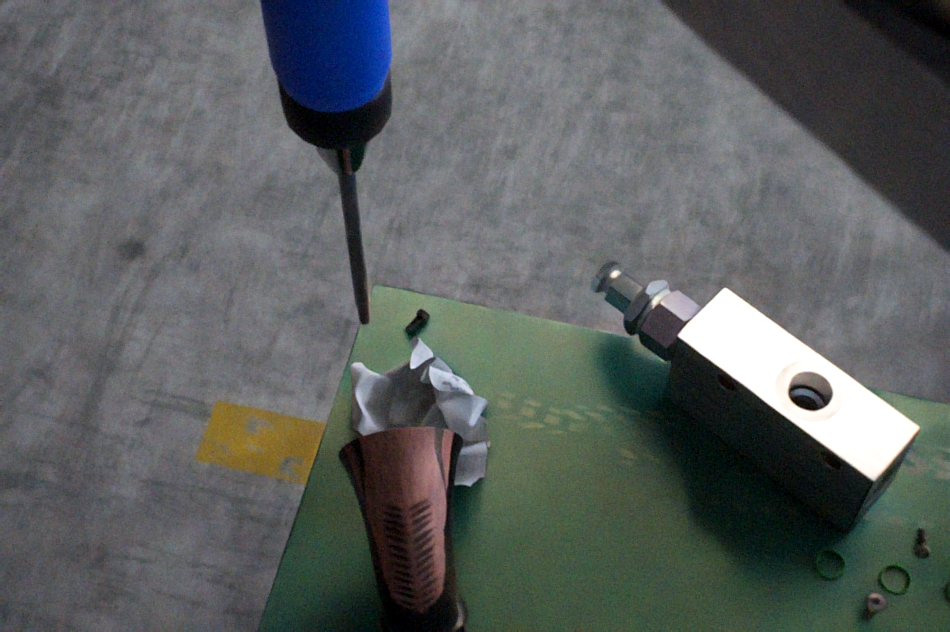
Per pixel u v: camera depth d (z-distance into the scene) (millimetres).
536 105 1968
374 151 1930
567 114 1961
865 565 746
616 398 790
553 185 1906
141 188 1899
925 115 184
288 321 1807
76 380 1767
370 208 1887
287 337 1797
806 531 755
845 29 187
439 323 811
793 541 752
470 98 1972
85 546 1667
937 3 178
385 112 496
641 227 1876
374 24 456
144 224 1873
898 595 739
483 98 1973
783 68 202
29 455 1720
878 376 1776
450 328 810
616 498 762
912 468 772
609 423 783
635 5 2051
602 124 1953
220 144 1934
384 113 495
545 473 769
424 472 671
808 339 1800
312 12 440
